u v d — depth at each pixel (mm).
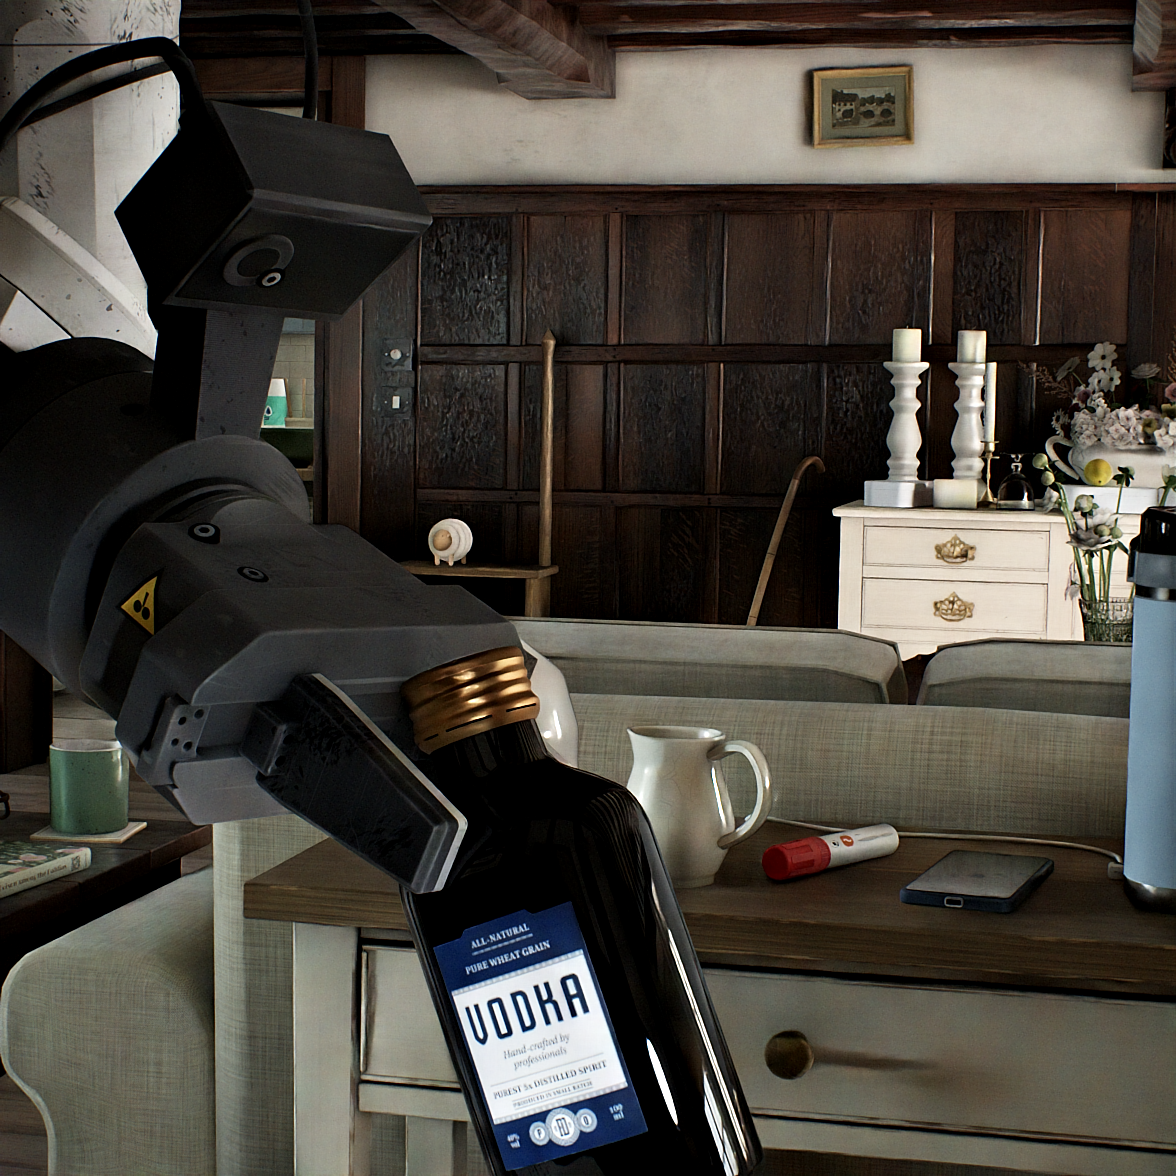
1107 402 5715
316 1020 1513
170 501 610
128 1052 1960
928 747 1774
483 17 4985
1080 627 5417
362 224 598
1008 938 1382
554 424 6237
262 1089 1913
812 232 6038
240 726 567
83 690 600
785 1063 1416
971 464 5795
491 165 6245
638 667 1948
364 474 6355
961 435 5798
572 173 6197
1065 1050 1407
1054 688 1873
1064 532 5407
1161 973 1363
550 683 1624
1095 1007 1402
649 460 6187
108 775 2459
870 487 5575
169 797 562
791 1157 1817
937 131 5974
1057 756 1753
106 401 624
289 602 571
